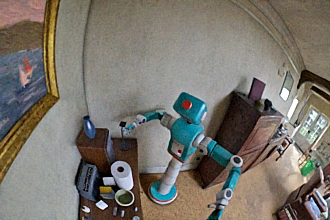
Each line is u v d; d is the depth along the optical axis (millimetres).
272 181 1285
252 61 896
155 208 1156
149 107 1049
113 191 591
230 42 779
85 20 494
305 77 947
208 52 833
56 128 435
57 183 332
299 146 2139
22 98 165
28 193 115
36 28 131
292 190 831
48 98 334
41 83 271
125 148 1014
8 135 93
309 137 1615
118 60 780
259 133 876
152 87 951
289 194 795
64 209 288
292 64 910
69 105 594
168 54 816
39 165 238
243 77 1003
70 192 427
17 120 142
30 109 210
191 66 893
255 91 884
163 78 922
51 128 385
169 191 1264
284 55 824
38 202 142
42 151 283
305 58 606
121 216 486
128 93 945
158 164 1569
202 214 1065
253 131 807
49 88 329
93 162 684
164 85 956
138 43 734
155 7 575
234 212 984
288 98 1439
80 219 360
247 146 947
